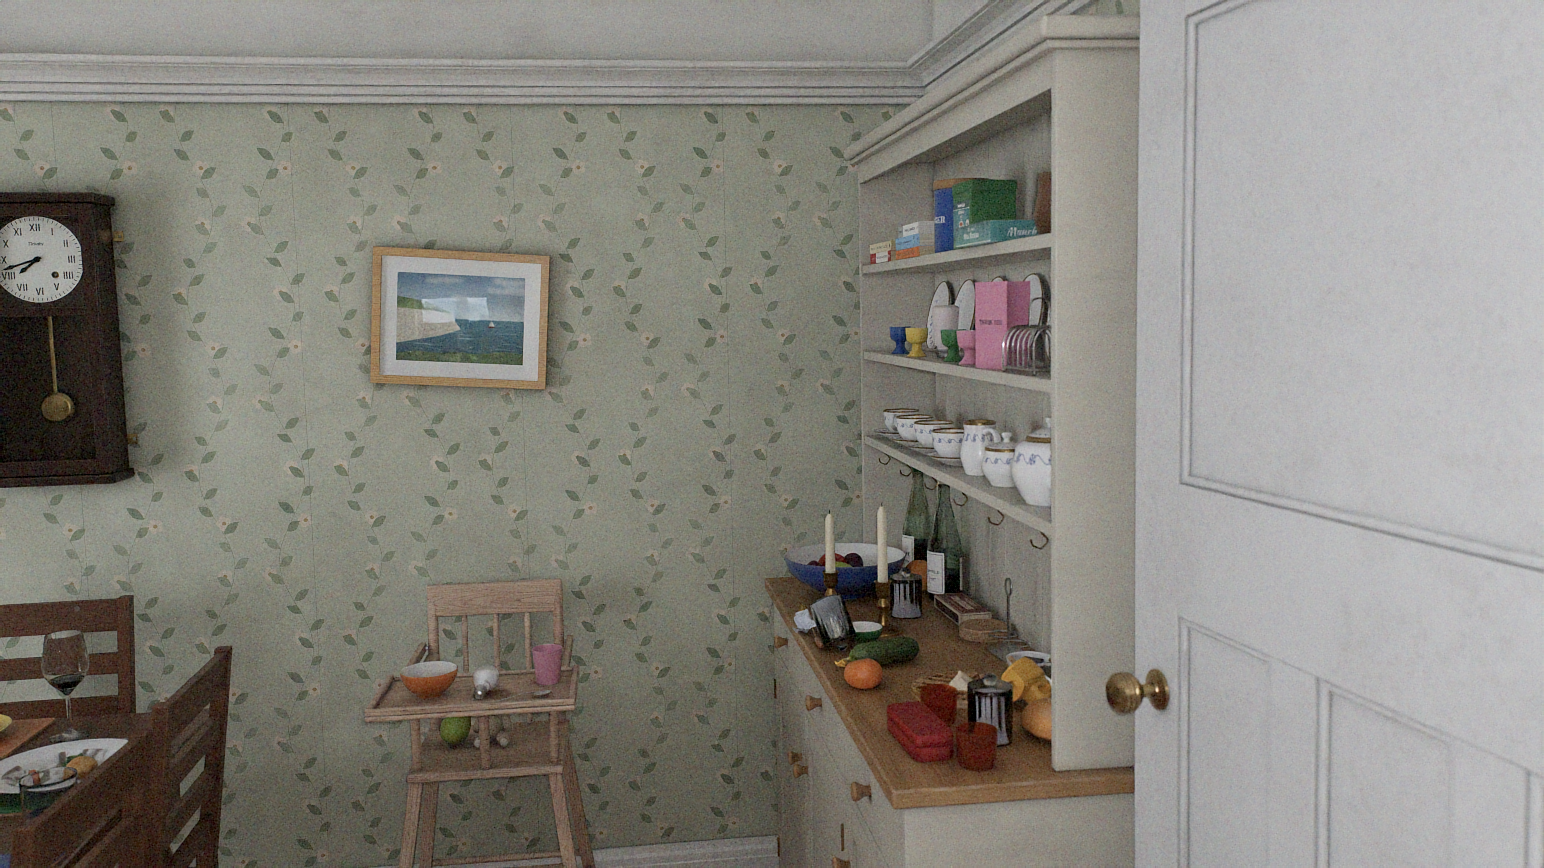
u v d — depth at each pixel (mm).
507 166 3024
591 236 3065
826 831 2473
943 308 2531
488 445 3078
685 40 3052
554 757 2750
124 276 2935
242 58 2842
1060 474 1756
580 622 3148
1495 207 1072
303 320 2995
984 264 2491
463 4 2978
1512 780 1066
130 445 2971
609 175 3057
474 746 2868
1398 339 1190
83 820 1719
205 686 2254
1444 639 1133
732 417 3151
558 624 3014
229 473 3005
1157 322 1590
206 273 2958
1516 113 1047
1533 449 1043
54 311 2815
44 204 2793
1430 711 1154
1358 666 1247
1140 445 1645
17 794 2138
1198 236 1513
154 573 3004
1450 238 1122
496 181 3024
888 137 2620
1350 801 1286
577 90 3003
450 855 3158
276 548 3035
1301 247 1324
